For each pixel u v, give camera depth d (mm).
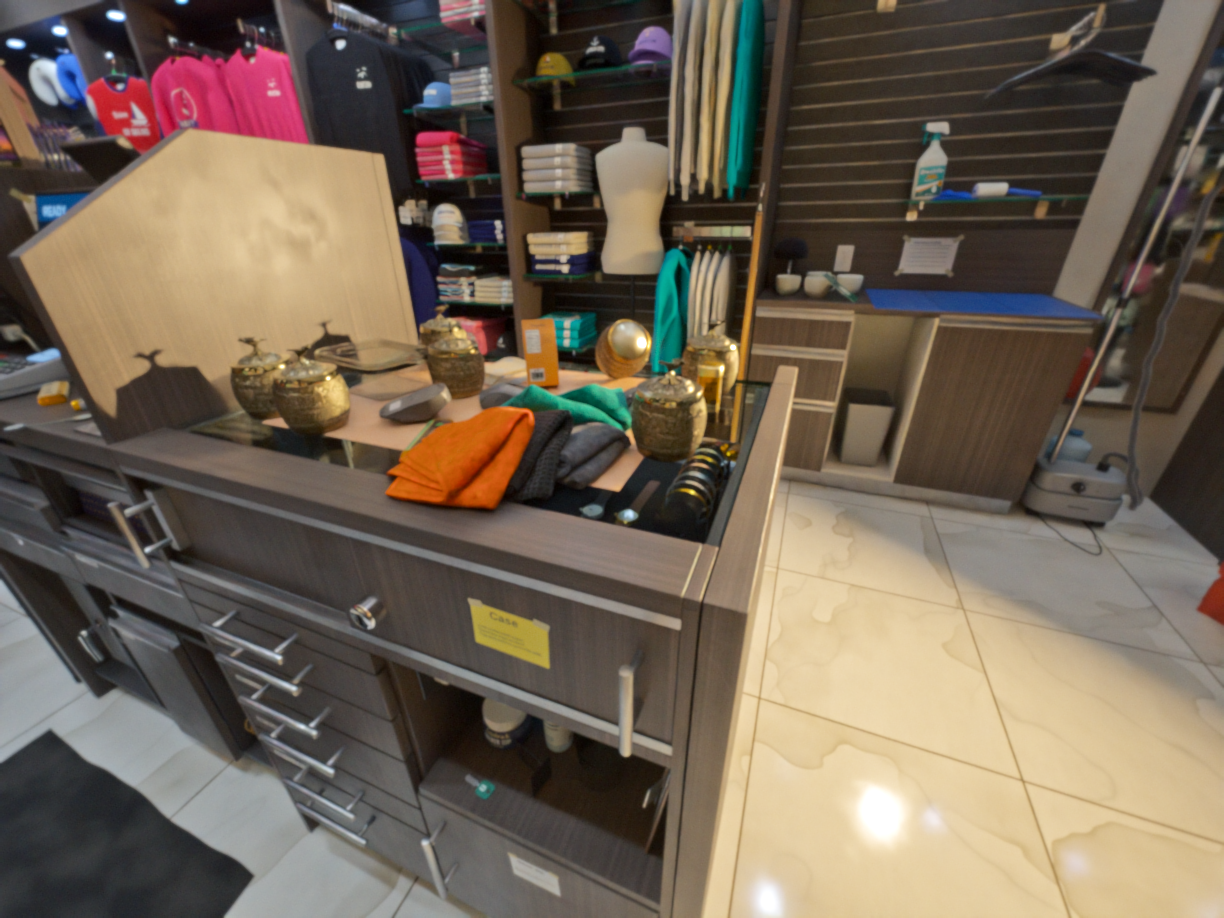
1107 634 1567
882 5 1935
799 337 2150
